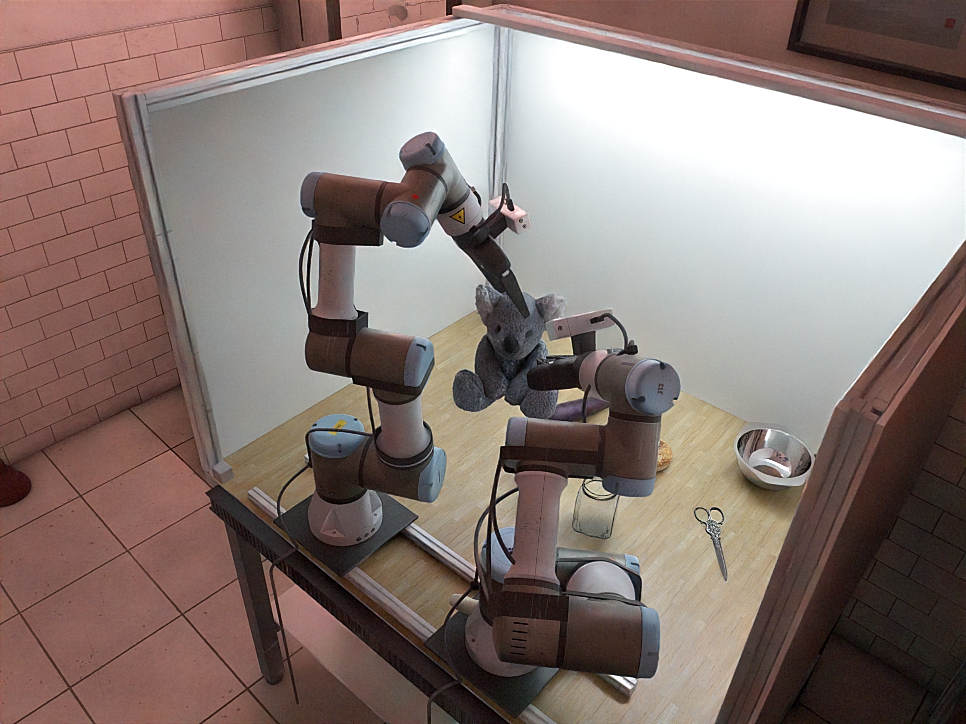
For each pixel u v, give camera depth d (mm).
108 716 1825
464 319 1973
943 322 659
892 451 695
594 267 1774
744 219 1482
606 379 944
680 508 1468
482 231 1133
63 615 2045
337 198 1022
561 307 1243
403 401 1116
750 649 729
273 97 1294
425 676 1175
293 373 1594
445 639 1126
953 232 1248
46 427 2534
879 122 1251
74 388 2550
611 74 1534
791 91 1166
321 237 1047
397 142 1555
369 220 1026
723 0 1597
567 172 1709
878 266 1352
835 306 1436
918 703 1910
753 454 1577
